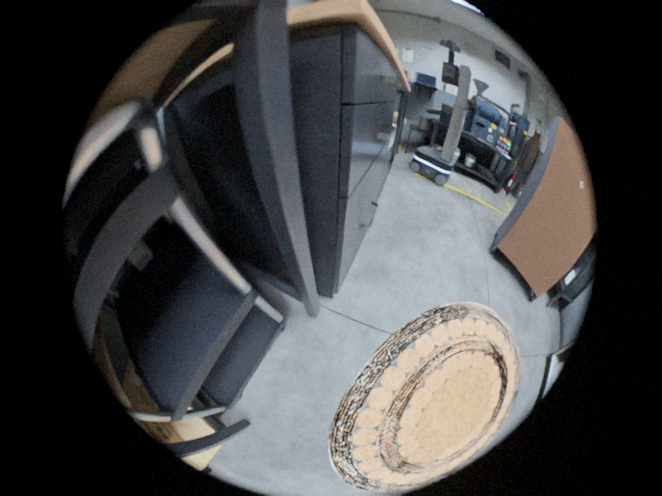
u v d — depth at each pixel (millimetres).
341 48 111
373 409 368
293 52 126
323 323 627
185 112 271
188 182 520
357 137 220
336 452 224
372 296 705
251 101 105
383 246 892
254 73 82
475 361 409
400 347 538
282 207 195
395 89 407
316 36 101
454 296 666
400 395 396
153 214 92
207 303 275
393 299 689
